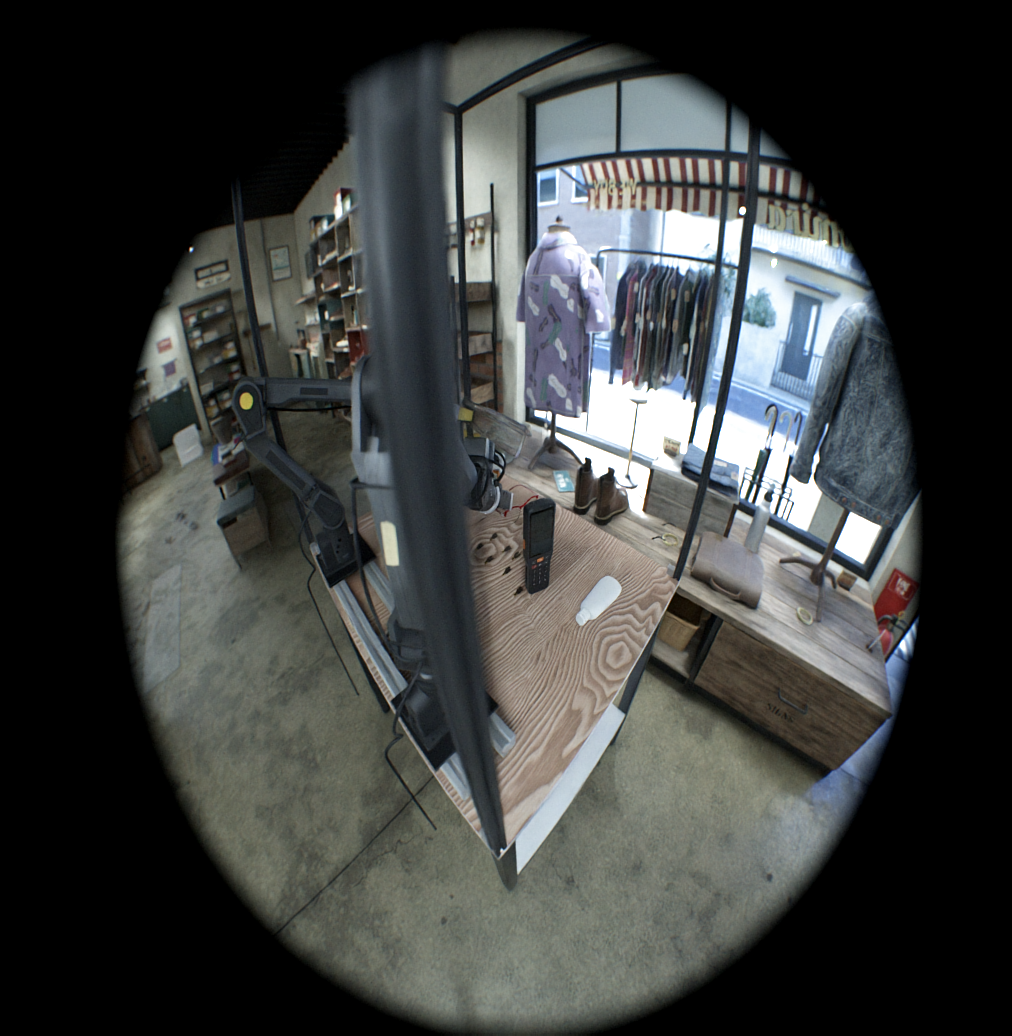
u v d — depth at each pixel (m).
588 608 0.664
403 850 0.885
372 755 1.125
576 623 0.670
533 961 0.656
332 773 1.046
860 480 0.742
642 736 1.196
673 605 1.554
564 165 1.422
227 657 1.352
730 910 0.674
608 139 1.219
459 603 0.127
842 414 0.751
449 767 0.430
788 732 0.974
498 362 2.249
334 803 0.964
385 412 0.088
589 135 1.264
